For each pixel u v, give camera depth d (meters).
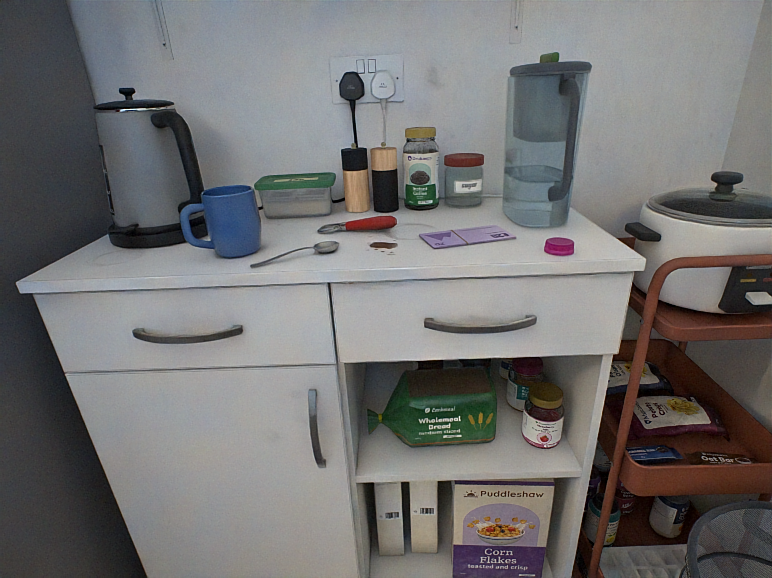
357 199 0.879
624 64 0.887
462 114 0.926
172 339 0.641
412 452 0.859
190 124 0.937
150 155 0.709
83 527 0.825
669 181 0.980
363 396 1.020
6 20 0.699
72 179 0.829
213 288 0.642
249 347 0.682
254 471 0.785
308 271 0.618
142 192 0.718
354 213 0.888
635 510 1.100
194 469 0.784
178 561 0.884
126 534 0.950
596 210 1.007
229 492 0.806
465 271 0.616
